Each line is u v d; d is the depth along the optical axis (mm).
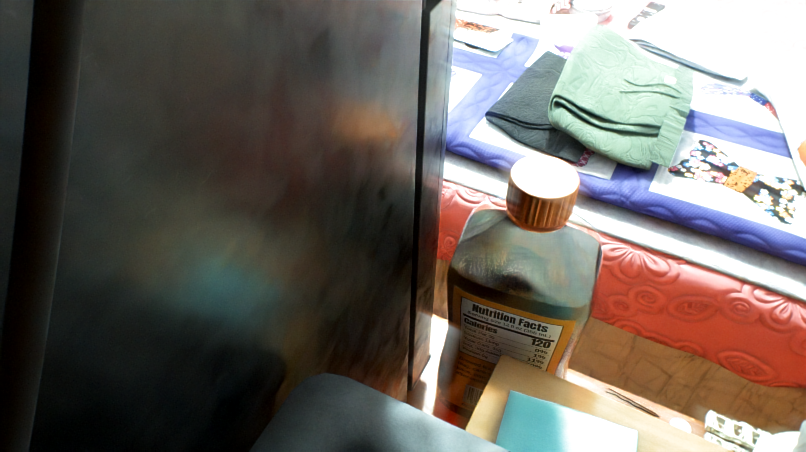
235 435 282
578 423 425
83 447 192
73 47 104
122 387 199
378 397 293
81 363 179
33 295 115
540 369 462
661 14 1575
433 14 333
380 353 446
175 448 240
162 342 210
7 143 138
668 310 1092
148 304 197
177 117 182
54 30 102
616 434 420
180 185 193
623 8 1681
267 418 307
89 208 164
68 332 171
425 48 343
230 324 246
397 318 457
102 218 169
